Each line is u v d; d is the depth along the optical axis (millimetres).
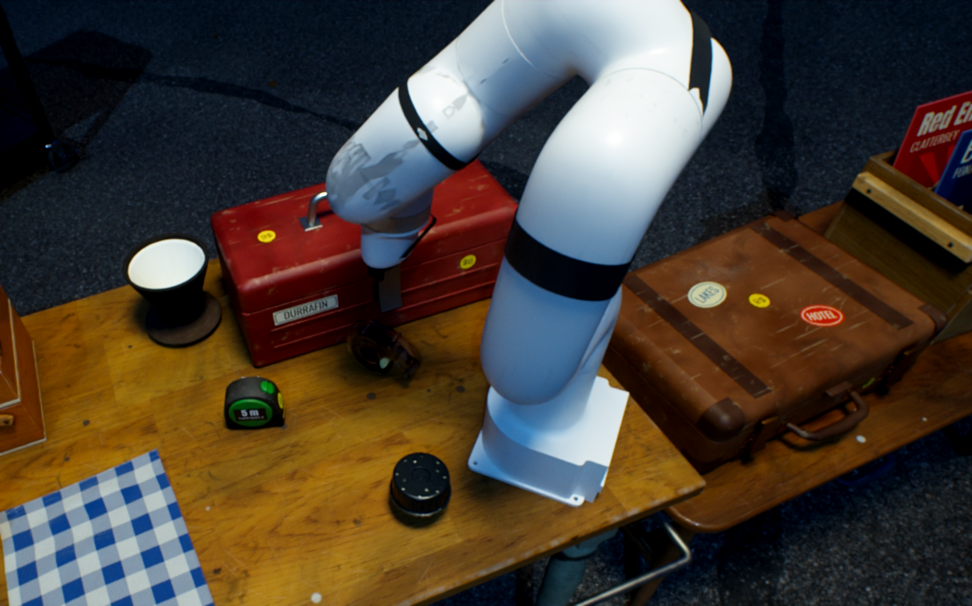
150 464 853
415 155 540
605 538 914
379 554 752
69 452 878
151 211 2459
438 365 916
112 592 750
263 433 870
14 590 761
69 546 789
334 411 882
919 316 1090
